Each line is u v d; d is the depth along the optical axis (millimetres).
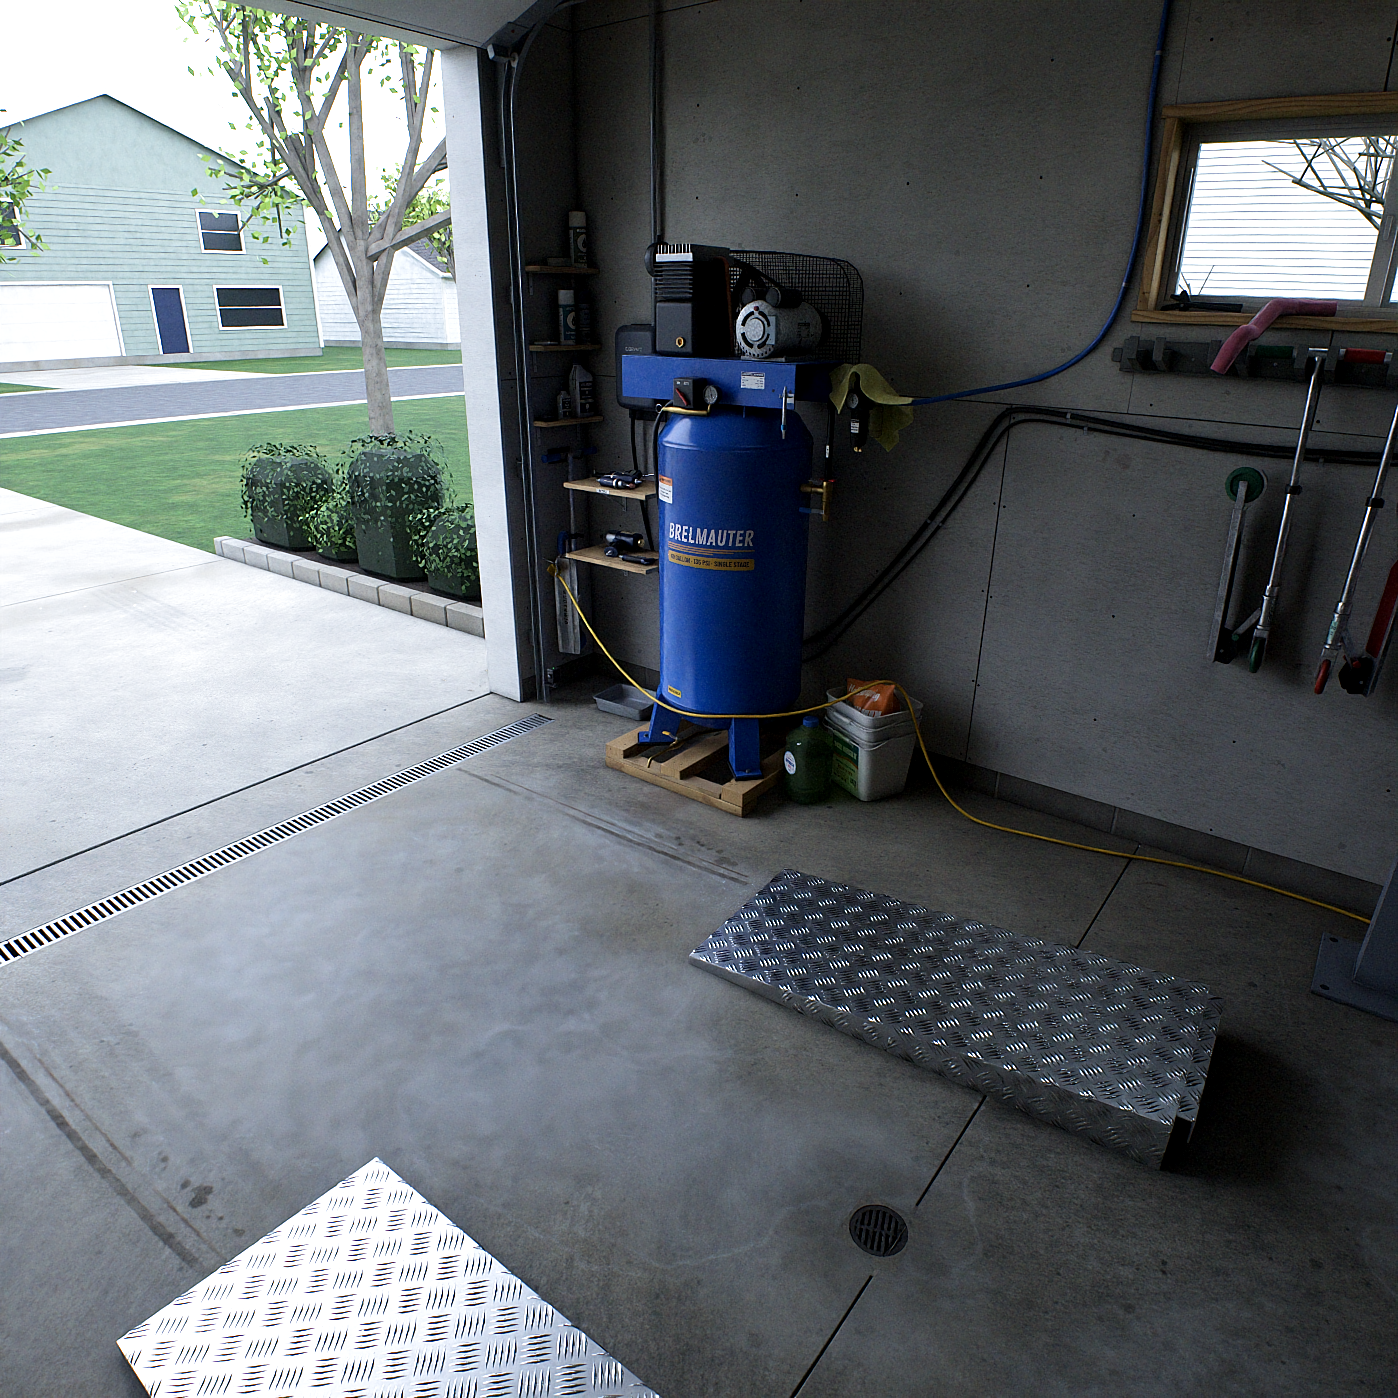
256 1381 1369
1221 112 2222
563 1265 1616
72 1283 1545
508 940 2470
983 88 2544
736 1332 1509
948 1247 1655
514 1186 1766
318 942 2445
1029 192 2562
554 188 3413
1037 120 2489
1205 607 2627
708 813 3112
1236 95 2201
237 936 2459
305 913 2562
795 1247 1655
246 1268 1560
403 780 3299
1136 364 2475
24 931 2450
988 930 2406
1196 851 2873
